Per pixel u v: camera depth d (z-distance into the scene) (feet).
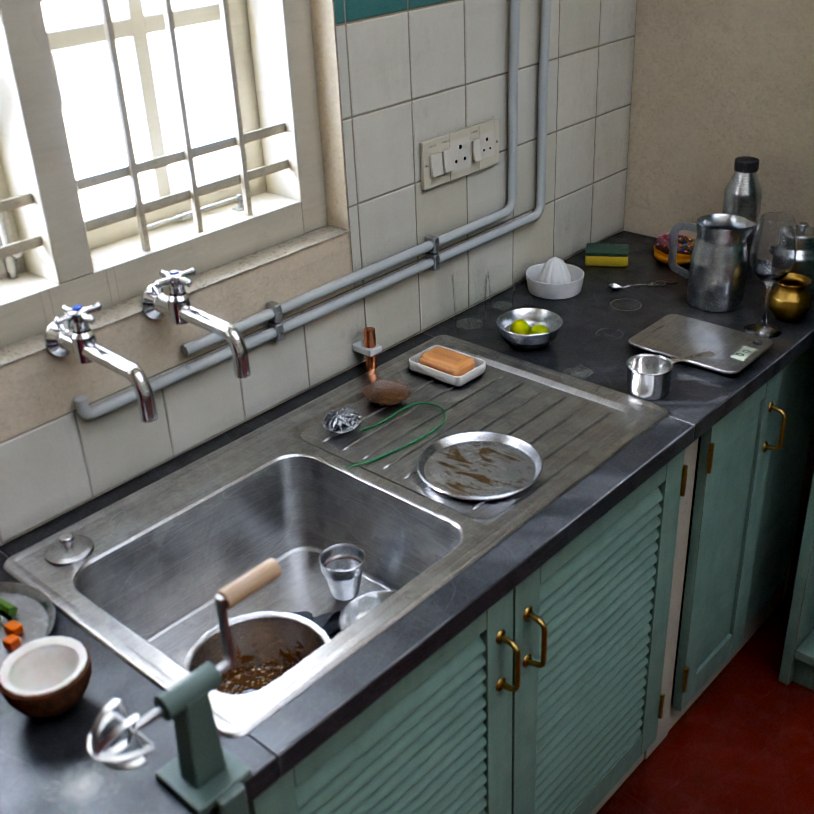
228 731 3.775
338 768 4.163
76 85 5.035
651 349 6.286
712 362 6.098
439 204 6.523
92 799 3.546
